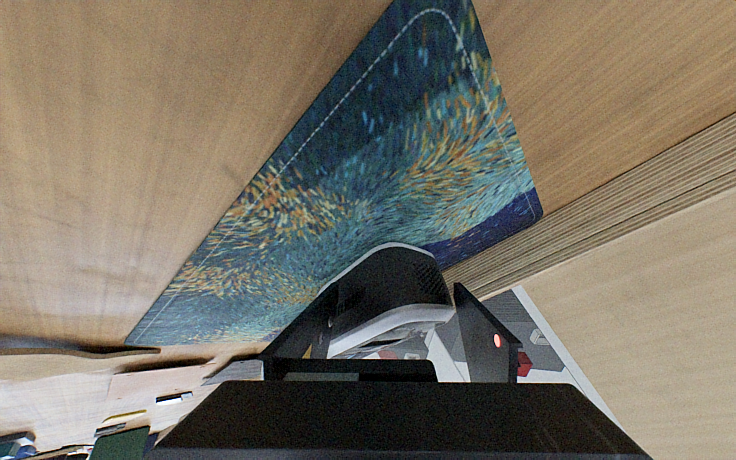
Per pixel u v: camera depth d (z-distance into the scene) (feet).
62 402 1.012
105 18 0.169
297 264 0.504
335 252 0.500
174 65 0.199
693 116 0.415
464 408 0.168
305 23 0.196
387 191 0.380
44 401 0.936
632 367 0.566
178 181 0.287
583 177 0.497
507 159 0.384
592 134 0.392
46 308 0.436
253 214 0.353
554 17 0.236
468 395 0.181
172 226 0.344
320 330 0.369
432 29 0.215
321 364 0.238
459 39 0.226
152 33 0.181
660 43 0.286
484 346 0.314
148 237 0.351
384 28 0.206
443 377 0.843
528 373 0.690
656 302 0.528
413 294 0.404
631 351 0.562
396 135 0.298
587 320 0.600
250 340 0.883
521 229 0.626
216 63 0.204
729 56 0.326
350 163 0.317
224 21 0.184
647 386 0.556
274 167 0.295
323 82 0.235
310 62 0.219
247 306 0.623
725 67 0.341
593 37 0.261
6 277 0.350
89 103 0.206
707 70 0.337
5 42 0.167
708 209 0.470
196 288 0.488
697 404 0.516
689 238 0.489
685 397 0.524
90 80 0.194
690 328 0.506
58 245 0.324
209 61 0.202
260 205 0.341
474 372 0.355
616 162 0.479
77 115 0.211
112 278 0.409
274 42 0.202
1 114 0.199
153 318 0.554
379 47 0.216
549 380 0.663
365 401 0.175
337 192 0.356
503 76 0.274
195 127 0.242
